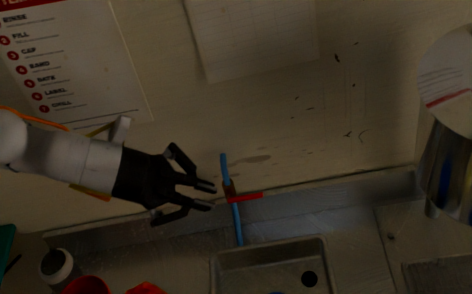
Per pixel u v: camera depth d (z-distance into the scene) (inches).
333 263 44.90
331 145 43.40
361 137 42.94
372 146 43.79
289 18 34.25
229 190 42.76
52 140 29.80
